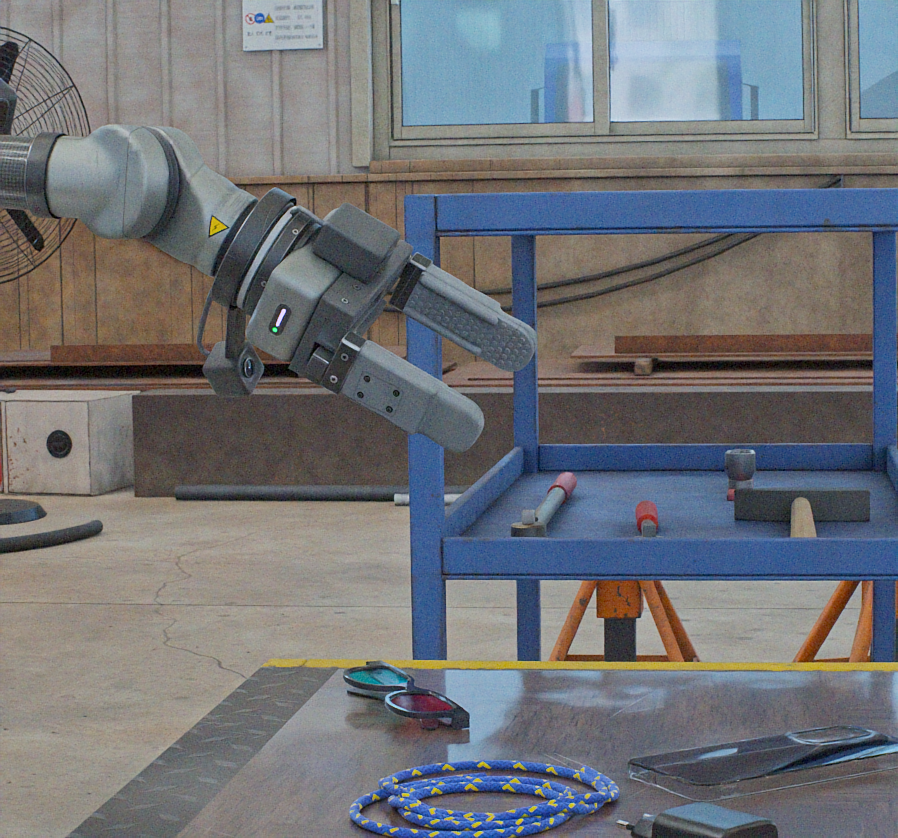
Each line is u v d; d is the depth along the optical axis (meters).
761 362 8.082
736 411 6.638
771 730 1.404
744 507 2.510
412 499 2.163
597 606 3.549
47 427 6.992
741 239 8.698
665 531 2.438
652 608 3.502
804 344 7.662
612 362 8.212
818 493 2.486
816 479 2.888
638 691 1.531
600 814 1.214
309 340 1.194
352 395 1.188
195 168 1.225
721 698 1.502
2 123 1.740
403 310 1.275
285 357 1.204
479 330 1.265
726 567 2.127
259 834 1.186
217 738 1.416
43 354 8.211
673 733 1.403
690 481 2.893
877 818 1.189
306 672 1.622
